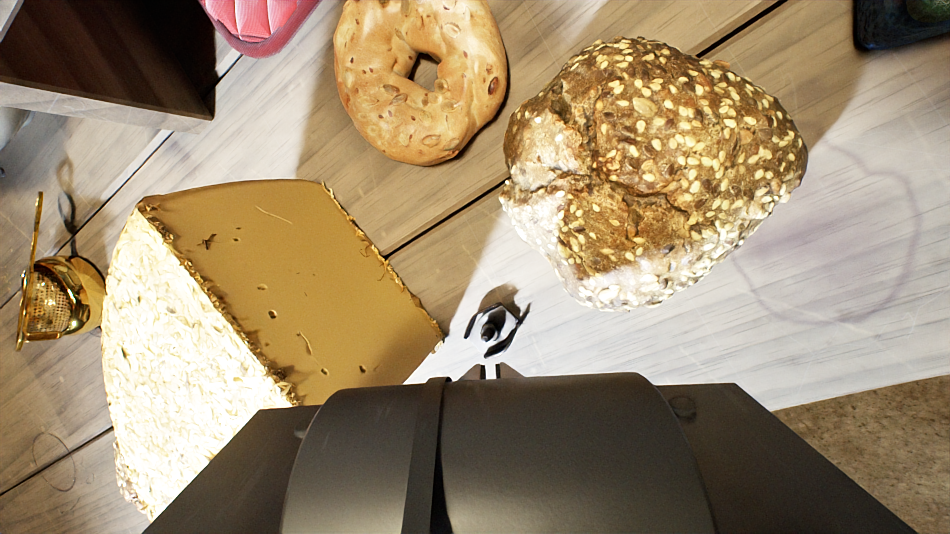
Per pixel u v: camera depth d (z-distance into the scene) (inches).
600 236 6.17
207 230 6.26
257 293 6.22
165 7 10.21
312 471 2.62
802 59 6.01
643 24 6.60
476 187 8.15
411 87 7.48
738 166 5.31
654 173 5.44
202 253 5.95
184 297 5.75
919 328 6.13
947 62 5.56
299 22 8.58
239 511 3.10
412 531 2.21
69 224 13.36
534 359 8.41
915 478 32.64
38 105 7.75
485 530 2.39
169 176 11.35
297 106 9.38
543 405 2.85
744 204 5.53
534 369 8.45
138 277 5.99
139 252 5.84
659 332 7.40
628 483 2.43
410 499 2.35
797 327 6.63
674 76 5.54
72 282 12.56
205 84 10.30
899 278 6.09
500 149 7.82
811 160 6.17
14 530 18.55
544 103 6.53
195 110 9.93
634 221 5.87
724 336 7.03
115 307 6.32
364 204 9.23
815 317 6.52
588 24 6.88
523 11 7.22
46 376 15.57
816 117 6.07
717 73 5.54
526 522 2.39
